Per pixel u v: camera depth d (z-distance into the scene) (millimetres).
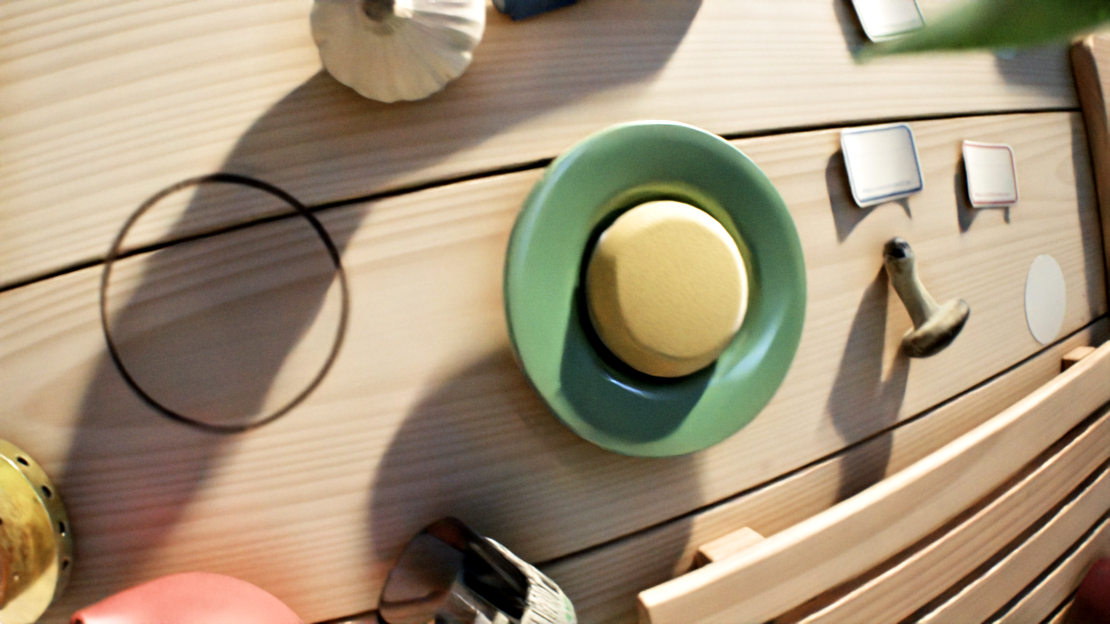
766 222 223
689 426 216
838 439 257
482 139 214
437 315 211
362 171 204
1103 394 283
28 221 173
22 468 163
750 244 223
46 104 173
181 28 185
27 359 174
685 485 237
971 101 280
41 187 174
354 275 204
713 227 209
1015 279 291
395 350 208
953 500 244
